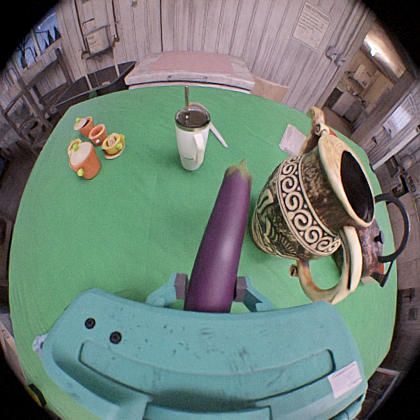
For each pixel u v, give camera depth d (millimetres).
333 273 283
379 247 195
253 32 602
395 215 1433
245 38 665
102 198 277
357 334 217
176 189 305
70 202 260
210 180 321
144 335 58
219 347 57
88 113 373
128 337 54
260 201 200
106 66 738
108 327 55
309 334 56
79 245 235
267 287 260
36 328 120
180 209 292
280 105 497
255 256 279
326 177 99
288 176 150
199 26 587
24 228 201
